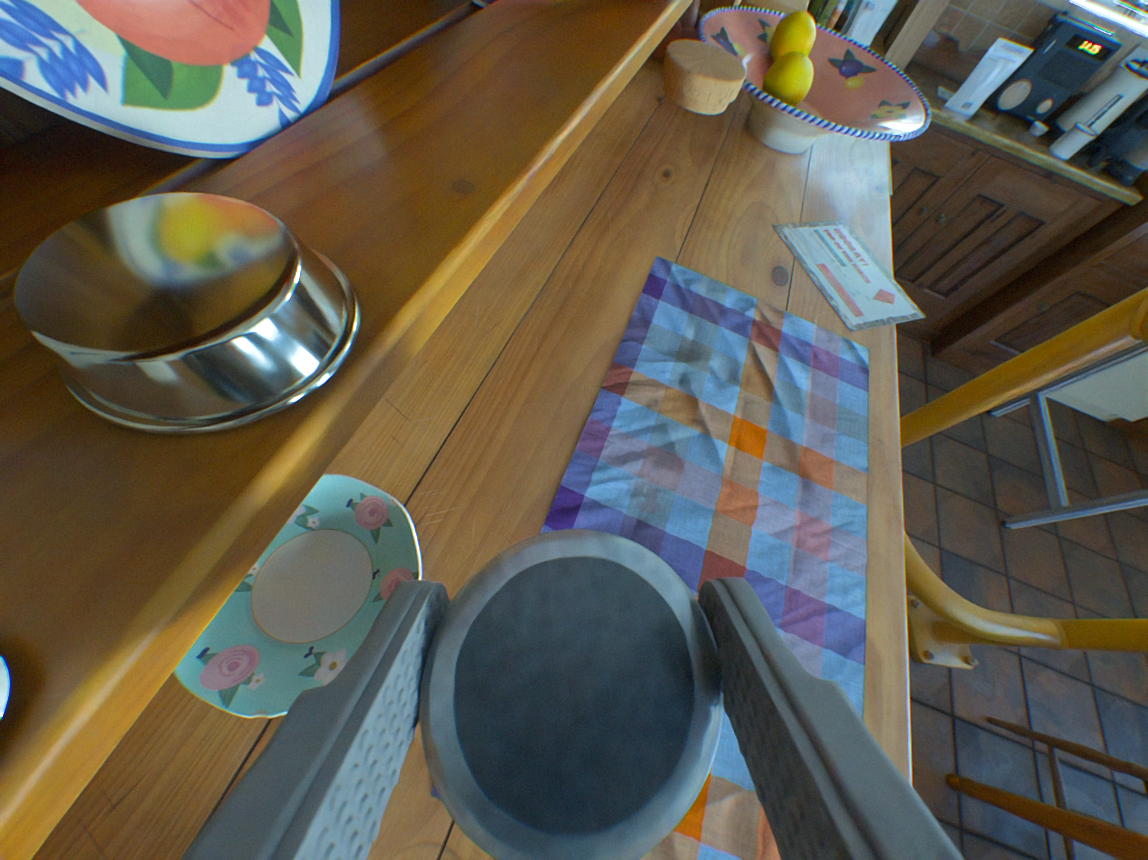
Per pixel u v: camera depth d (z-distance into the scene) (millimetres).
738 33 645
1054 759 1108
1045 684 1367
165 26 127
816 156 675
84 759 76
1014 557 1582
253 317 88
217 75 138
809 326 472
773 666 76
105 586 80
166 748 220
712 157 611
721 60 419
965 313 1947
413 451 321
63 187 122
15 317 101
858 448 402
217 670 226
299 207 135
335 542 275
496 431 341
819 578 332
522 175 165
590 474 338
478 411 347
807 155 671
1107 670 1432
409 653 82
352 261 128
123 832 203
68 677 73
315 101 162
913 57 1537
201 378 87
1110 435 2029
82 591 79
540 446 342
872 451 405
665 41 699
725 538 333
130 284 86
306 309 99
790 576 328
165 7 126
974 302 1863
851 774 57
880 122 595
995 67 1286
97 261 87
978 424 1889
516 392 362
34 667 73
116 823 204
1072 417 2038
